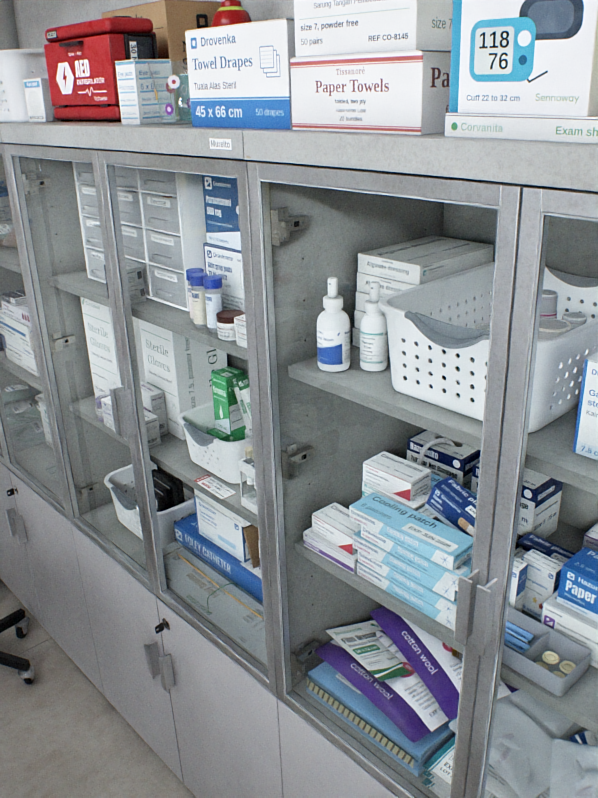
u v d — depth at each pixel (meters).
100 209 1.334
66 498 1.930
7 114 1.620
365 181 0.846
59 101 1.478
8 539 2.508
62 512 1.989
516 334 0.756
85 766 2.049
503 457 0.815
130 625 1.856
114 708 2.247
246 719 1.512
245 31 0.962
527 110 0.706
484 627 0.875
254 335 1.095
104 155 1.268
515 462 0.805
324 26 0.861
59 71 1.443
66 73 1.426
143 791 1.971
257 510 1.237
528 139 0.711
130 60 1.203
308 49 0.889
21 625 2.520
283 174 0.946
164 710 1.861
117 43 1.304
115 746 2.113
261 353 1.095
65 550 2.068
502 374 0.784
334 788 1.323
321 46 0.874
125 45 1.316
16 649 2.497
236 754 1.606
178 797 1.951
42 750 2.102
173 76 1.137
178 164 1.112
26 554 2.391
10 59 1.539
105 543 1.824
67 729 2.173
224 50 1.003
